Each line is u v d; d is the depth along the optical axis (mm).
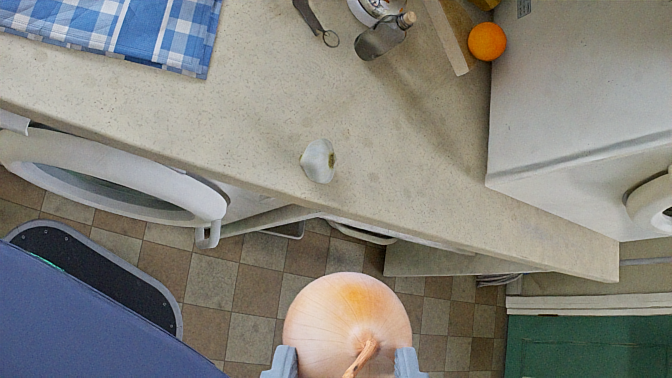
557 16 652
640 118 499
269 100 472
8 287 218
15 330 215
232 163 431
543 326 1873
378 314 231
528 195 689
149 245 1088
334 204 506
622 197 655
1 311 211
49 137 470
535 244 758
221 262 1225
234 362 1182
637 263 1519
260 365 1234
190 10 415
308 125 501
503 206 716
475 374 1833
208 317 1162
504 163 651
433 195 615
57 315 239
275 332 1293
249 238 1301
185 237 1165
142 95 376
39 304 232
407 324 247
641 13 534
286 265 1368
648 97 498
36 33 301
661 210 584
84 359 245
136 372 269
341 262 1508
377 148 564
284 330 237
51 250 731
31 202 878
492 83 723
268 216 869
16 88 290
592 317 1710
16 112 306
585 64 586
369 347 211
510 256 713
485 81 748
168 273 1110
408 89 621
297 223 1423
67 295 248
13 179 851
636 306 1570
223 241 1242
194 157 404
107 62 354
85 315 254
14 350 211
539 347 1865
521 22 712
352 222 1040
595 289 1739
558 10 654
